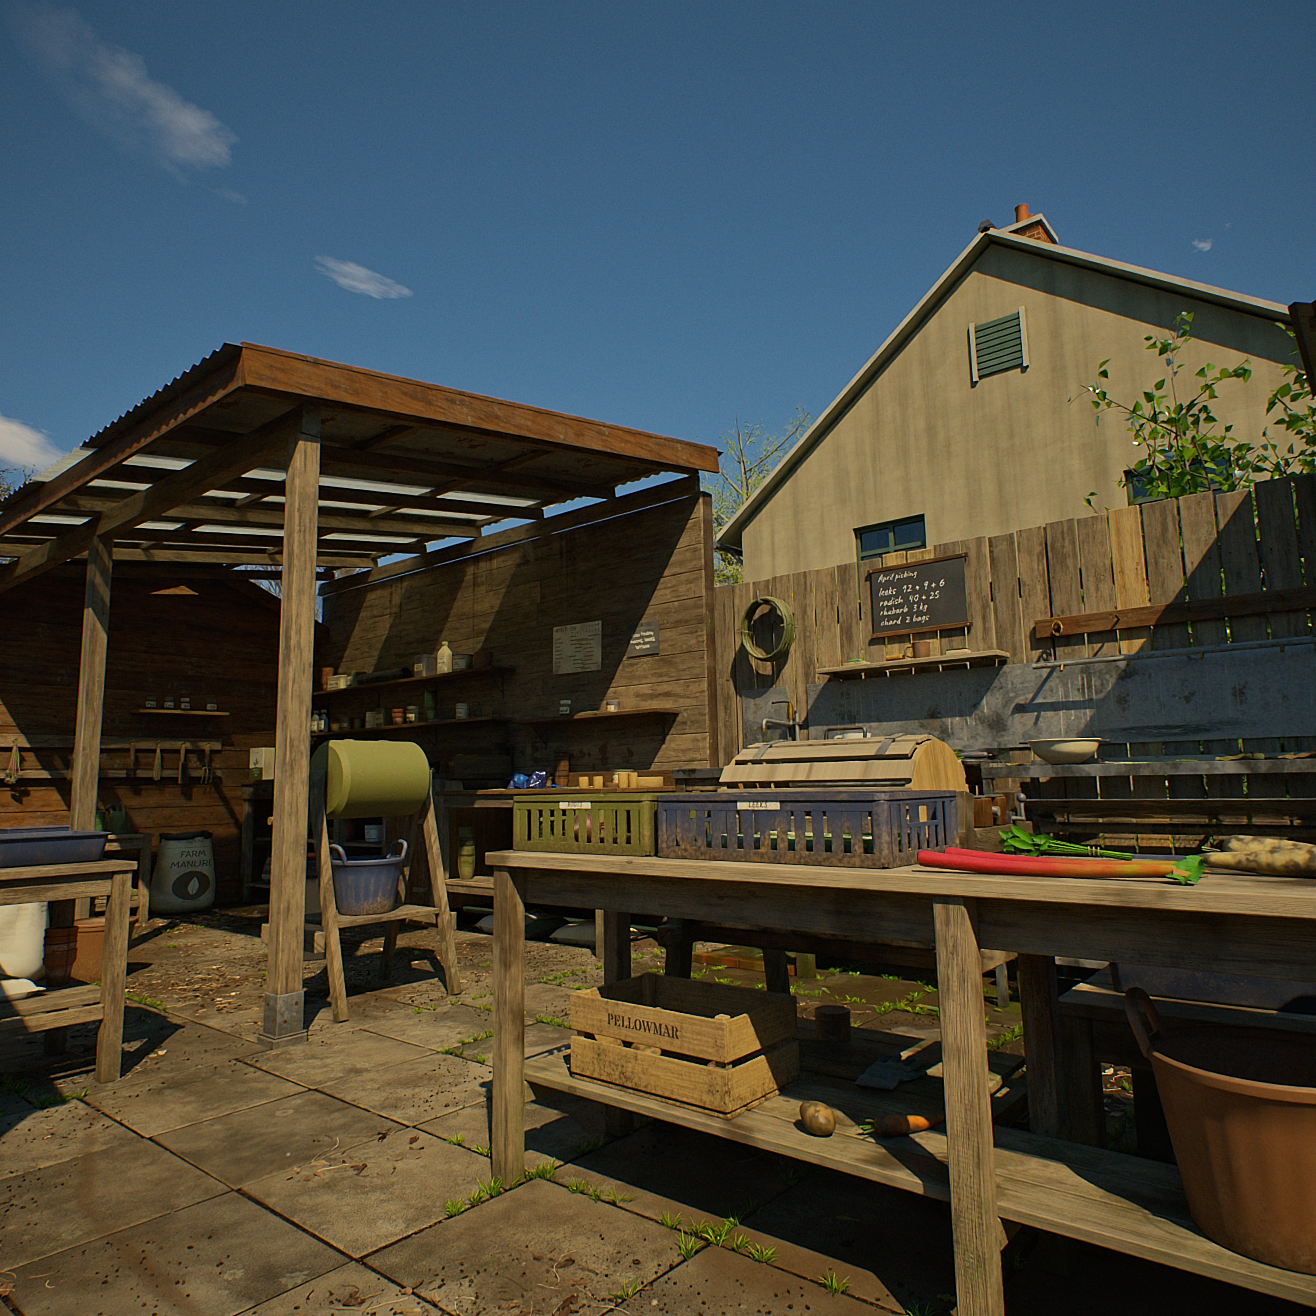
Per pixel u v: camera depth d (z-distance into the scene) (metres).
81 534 4.577
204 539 5.404
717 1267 1.540
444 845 5.121
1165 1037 1.329
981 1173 1.253
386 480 4.871
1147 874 1.195
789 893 1.546
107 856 6.137
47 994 2.656
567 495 5.619
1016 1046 2.754
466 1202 1.798
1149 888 1.145
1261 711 3.323
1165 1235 1.185
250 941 4.953
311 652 3.141
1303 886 1.124
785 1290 1.467
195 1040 3.007
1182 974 1.606
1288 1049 1.313
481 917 5.687
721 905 1.633
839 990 3.528
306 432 3.205
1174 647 3.534
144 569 6.315
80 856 2.688
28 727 5.864
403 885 3.881
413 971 4.058
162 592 6.587
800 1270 1.527
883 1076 1.987
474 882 4.924
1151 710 3.556
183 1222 1.740
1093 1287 1.457
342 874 3.517
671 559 5.118
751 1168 1.928
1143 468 5.448
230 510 4.901
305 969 4.150
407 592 6.759
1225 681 3.405
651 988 2.035
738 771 2.282
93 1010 2.587
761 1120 1.613
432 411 3.536
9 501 4.444
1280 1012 1.514
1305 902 1.040
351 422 3.829
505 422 3.829
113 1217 1.765
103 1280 1.538
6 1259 1.614
